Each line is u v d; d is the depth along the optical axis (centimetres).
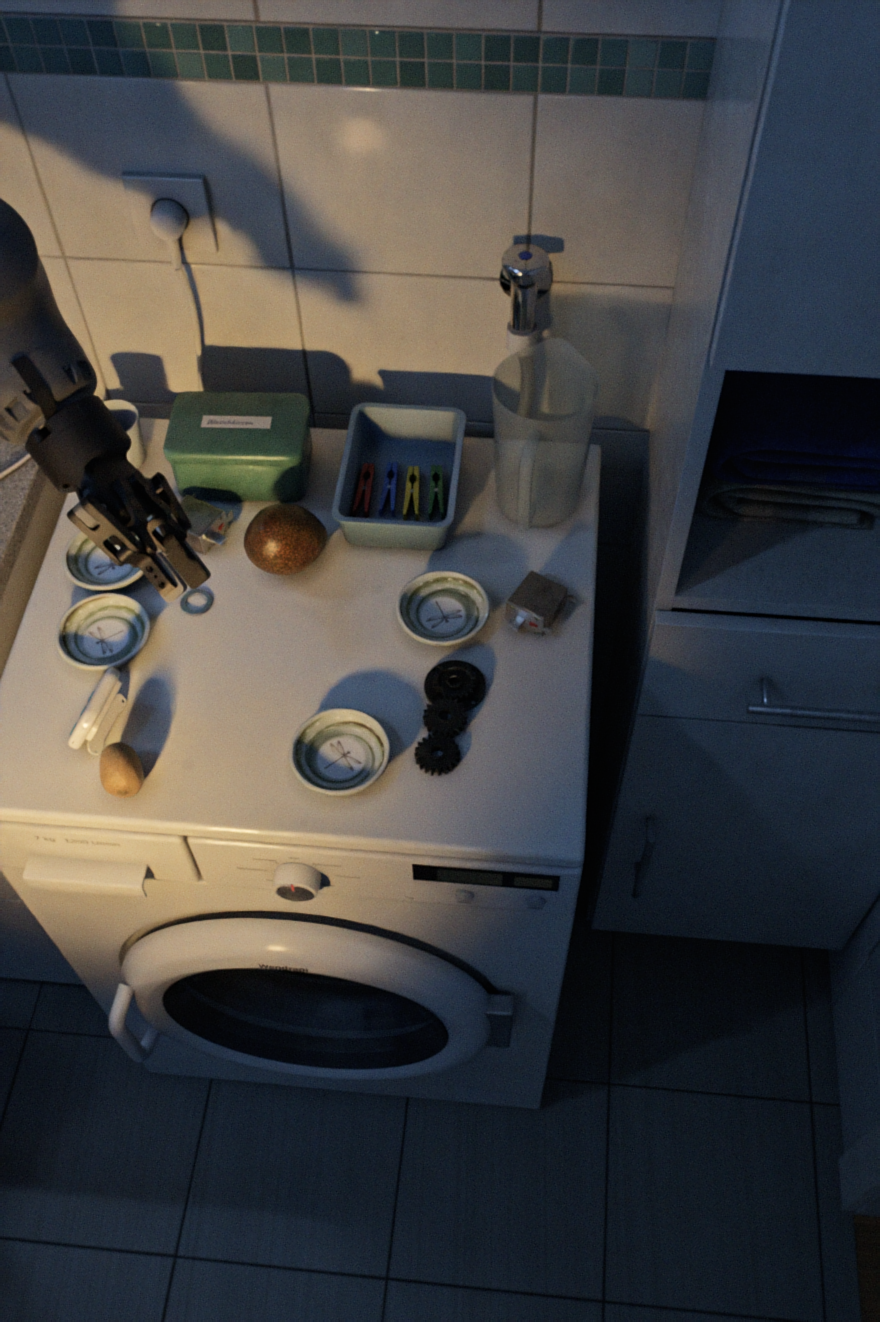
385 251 127.5
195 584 105.3
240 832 112.7
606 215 121.5
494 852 111.1
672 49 107.3
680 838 159.7
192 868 120.1
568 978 193.4
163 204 123.4
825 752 139.1
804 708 125.9
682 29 105.8
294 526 123.2
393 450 138.3
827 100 76.6
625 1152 178.7
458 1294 168.8
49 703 120.5
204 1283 170.1
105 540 98.0
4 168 123.7
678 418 113.5
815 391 122.2
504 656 122.7
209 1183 177.3
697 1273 169.7
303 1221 174.3
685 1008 190.5
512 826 112.2
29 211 127.7
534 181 119.2
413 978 129.7
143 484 102.3
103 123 118.5
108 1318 167.8
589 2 104.6
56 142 120.7
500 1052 159.4
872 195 81.7
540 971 134.4
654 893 174.2
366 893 120.7
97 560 129.3
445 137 116.3
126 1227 174.2
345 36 109.1
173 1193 176.6
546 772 115.3
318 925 127.5
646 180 117.9
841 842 156.4
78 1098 184.3
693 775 146.2
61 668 122.8
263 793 114.5
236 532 132.3
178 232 124.4
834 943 182.5
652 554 129.4
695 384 102.1
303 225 125.8
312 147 118.5
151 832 114.5
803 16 72.6
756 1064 185.5
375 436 138.5
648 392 139.9
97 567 128.8
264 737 117.9
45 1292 169.7
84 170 123.0
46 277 98.8
